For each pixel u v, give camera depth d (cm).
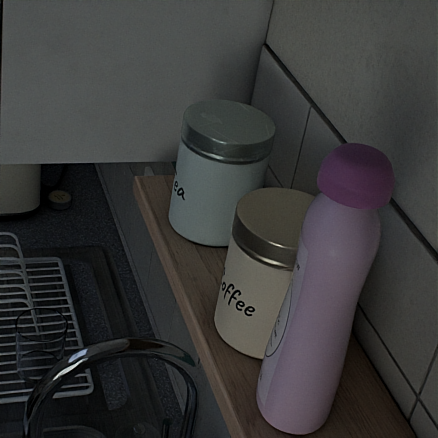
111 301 154.7
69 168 189.9
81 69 96.7
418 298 71.8
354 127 82.6
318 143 88.3
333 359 66.6
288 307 66.5
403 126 74.4
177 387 139.3
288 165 95.5
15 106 96.9
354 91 82.3
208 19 97.9
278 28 98.5
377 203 60.3
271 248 70.6
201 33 98.6
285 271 71.6
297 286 64.9
